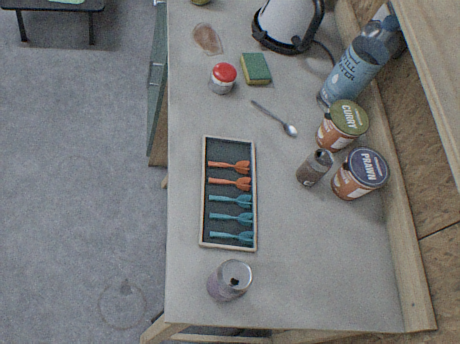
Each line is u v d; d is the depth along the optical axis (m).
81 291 1.721
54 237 1.828
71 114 2.101
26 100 2.151
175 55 1.116
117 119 2.077
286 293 0.830
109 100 2.129
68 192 1.918
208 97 1.052
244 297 0.833
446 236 0.718
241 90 1.058
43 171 1.970
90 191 1.915
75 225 1.848
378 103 0.944
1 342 1.642
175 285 0.852
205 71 1.089
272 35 1.087
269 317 0.812
